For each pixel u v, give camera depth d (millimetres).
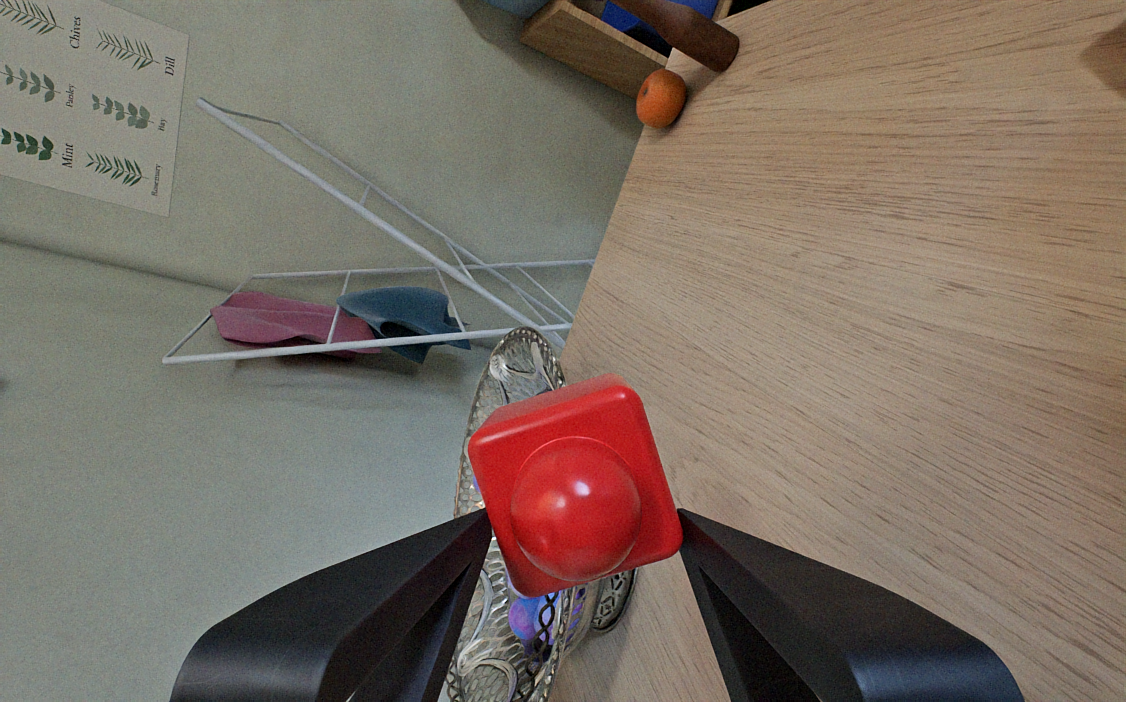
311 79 1205
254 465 717
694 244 426
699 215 428
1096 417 183
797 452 293
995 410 211
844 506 261
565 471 106
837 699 64
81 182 1138
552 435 122
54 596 460
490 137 1382
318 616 72
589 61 1251
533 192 1476
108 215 1177
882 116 288
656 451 125
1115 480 175
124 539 538
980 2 252
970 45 252
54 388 726
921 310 246
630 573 403
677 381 408
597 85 1422
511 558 125
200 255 1266
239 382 911
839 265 294
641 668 375
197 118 1163
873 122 293
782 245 337
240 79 1162
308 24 1164
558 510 102
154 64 1104
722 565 103
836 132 316
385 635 79
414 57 1256
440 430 997
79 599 465
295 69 1188
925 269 249
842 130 312
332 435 854
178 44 1104
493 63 1317
